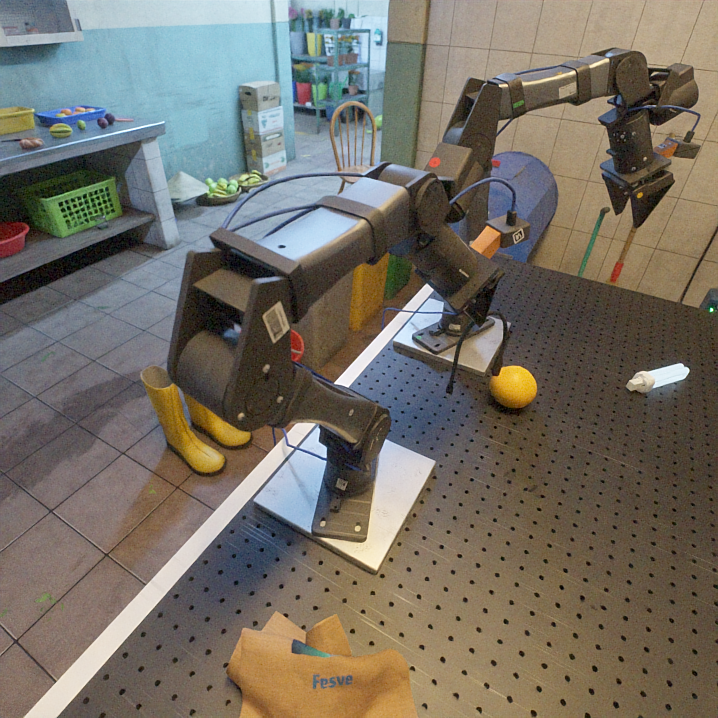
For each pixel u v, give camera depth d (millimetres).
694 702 460
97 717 438
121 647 489
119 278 2784
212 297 338
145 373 1555
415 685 470
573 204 2243
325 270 355
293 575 559
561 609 534
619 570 573
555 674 480
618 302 1107
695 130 1846
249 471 1677
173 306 2545
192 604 528
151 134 2647
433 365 893
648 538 610
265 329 315
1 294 2601
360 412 515
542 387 855
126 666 474
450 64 2178
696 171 1919
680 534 615
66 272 2824
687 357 936
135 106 3227
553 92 659
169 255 3040
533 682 474
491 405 807
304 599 537
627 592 551
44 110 2726
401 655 479
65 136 2349
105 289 2673
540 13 1895
